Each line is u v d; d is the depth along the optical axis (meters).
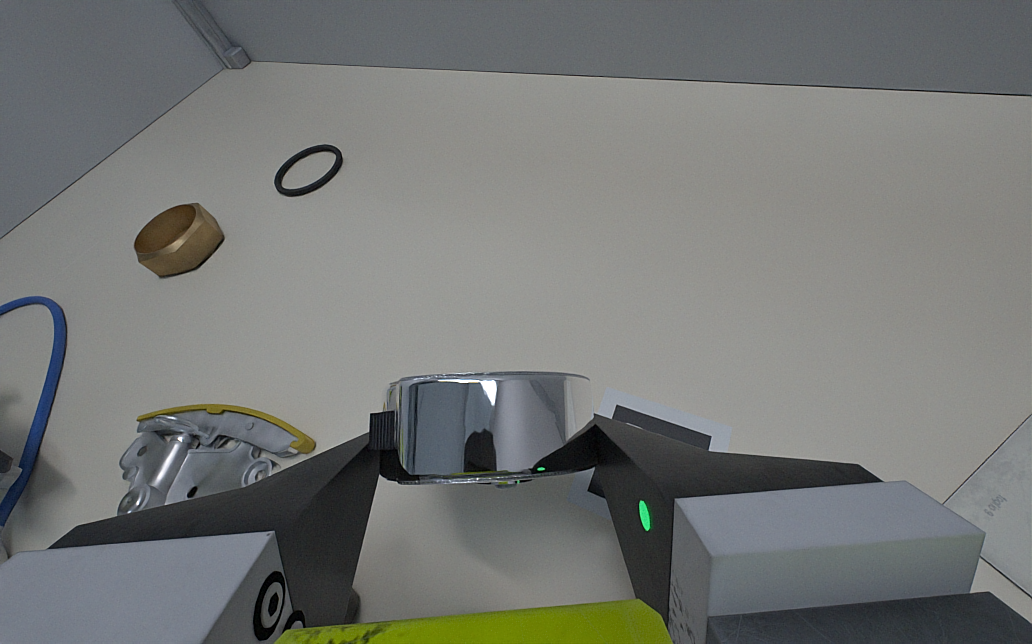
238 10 0.456
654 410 0.175
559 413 0.097
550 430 0.095
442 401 0.092
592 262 0.226
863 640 0.052
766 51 0.258
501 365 0.204
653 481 0.073
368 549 0.172
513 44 0.334
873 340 0.171
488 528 0.166
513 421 0.092
